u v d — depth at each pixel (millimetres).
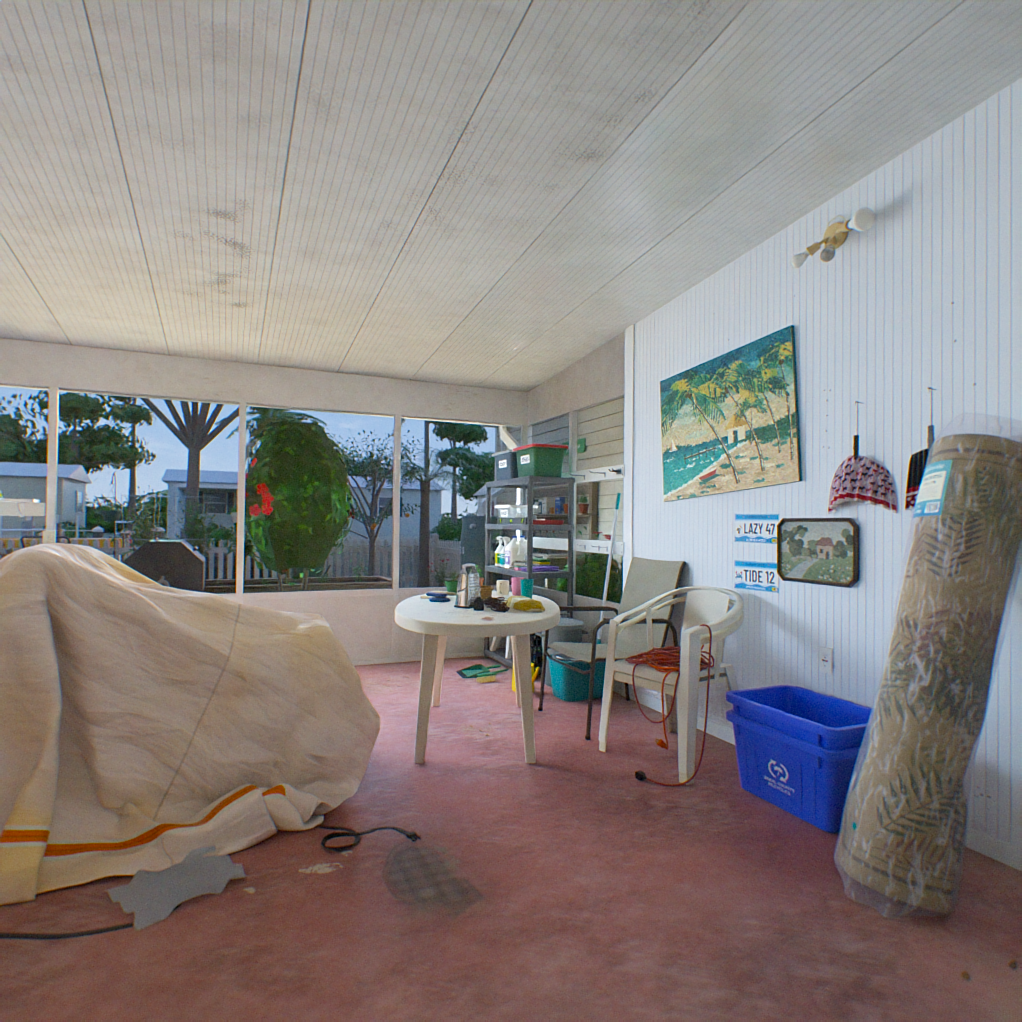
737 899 2026
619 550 4483
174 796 2451
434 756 3240
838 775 2442
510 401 5862
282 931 1842
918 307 2584
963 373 2421
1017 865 2223
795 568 3106
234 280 3616
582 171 2727
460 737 3532
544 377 5515
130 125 2383
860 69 2206
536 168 2699
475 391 5724
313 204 2913
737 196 2932
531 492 4886
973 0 1948
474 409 5719
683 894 2050
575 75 2203
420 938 1818
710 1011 1557
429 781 2925
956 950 1793
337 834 2403
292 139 2483
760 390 3312
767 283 3312
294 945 1782
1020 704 2231
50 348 4451
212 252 3306
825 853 2319
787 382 3153
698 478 3737
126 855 2221
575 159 2647
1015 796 2240
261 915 1916
